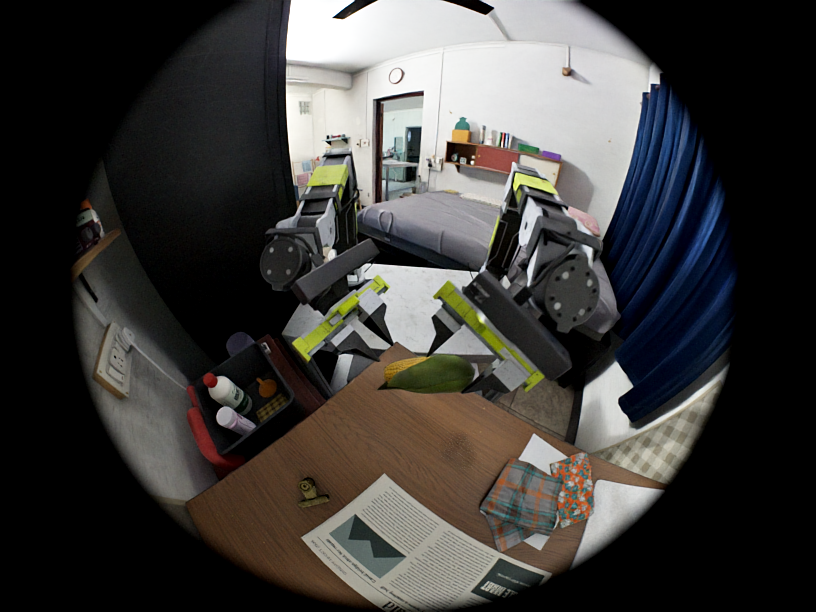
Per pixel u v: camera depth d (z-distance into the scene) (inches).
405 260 57.44
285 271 8.45
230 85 9.14
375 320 11.73
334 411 12.89
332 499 7.68
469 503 7.71
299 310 24.04
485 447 10.90
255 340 24.86
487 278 6.62
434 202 69.62
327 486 8.35
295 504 6.85
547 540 4.19
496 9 22.34
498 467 9.55
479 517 6.81
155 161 7.46
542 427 32.47
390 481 9.05
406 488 8.77
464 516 7.00
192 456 8.60
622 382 22.32
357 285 24.34
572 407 34.68
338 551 4.73
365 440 11.37
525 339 5.98
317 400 19.73
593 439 20.78
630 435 13.23
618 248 38.00
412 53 63.29
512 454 10.18
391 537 5.91
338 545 5.08
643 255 23.77
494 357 20.61
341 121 116.79
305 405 18.01
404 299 26.93
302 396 18.79
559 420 32.97
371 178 127.13
